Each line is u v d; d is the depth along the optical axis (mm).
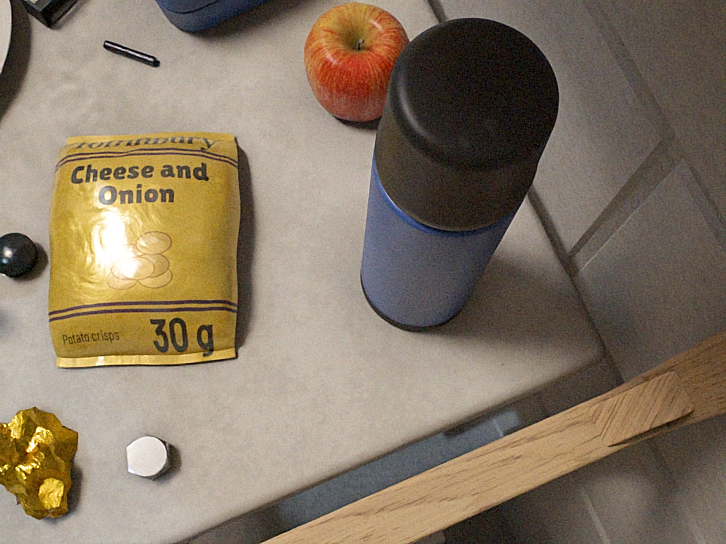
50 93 634
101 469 556
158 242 555
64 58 643
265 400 572
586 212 593
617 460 717
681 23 410
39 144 622
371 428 568
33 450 541
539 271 602
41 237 601
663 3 418
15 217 605
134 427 565
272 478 557
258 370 577
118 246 556
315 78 591
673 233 491
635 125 488
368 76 576
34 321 584
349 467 564
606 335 639
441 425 572
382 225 439
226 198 577
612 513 781
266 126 630
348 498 1270
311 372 578
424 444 1296
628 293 577
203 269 556
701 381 443
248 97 637
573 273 669
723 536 577
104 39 648
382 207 421
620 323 607
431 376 579
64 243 564
